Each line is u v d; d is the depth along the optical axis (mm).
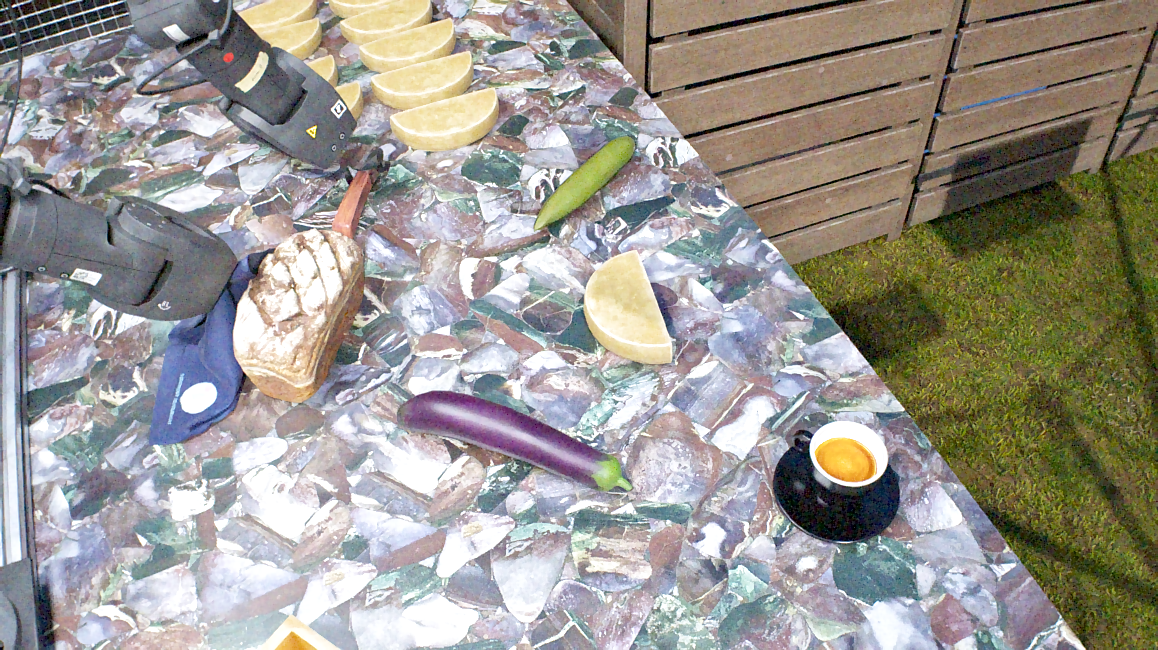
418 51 1266
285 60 917
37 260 689
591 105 1221
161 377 920
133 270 749
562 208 1054
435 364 935
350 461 858
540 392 911
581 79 1262
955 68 1879
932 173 2092
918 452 859
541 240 1051
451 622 753
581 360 937
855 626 746
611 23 1596
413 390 913
